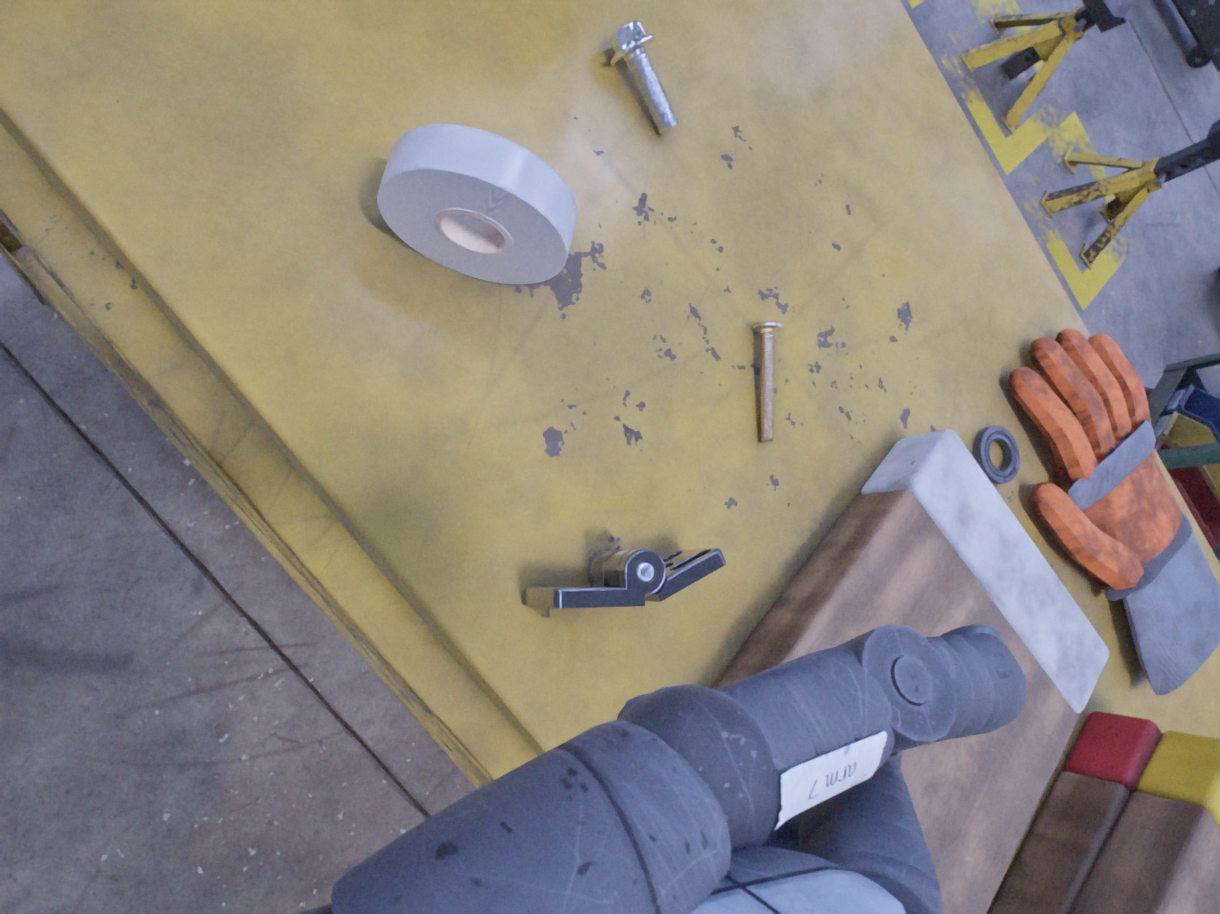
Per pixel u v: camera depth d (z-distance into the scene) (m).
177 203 0.281
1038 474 0.493
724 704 0.090
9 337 1.016
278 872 1.081
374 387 0.306
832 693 0.097
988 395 0.480
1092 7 1.871
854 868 0.088
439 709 0.708
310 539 0.676
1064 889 0.405
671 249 0.382
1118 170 2.343
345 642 1.160
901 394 0.444
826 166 0.439
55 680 0.993
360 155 0.315
